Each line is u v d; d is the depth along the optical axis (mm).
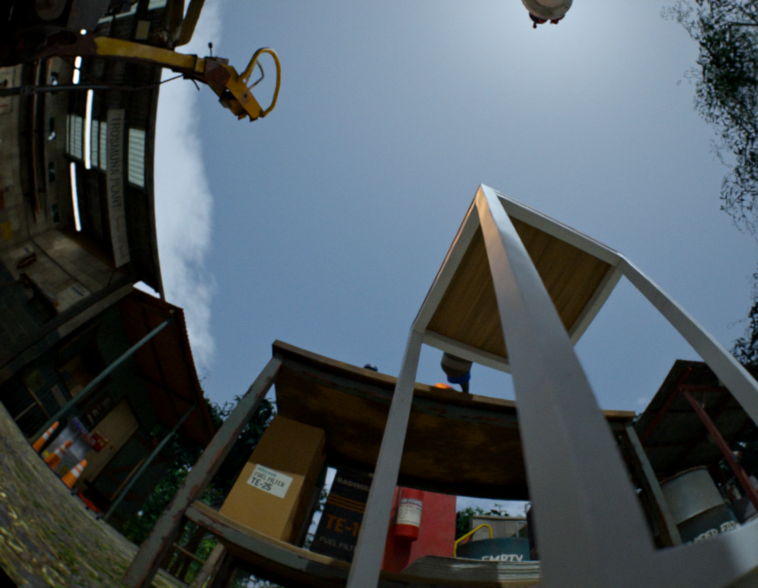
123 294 2996
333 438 1016
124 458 2861
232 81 1285
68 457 1447
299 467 675
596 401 128
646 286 524
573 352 165
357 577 215
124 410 3810
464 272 706
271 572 530
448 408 876
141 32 2204
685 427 3333
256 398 707
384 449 410
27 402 1330
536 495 95
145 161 2844
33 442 824
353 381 889
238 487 553
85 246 3318
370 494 344
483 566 436
